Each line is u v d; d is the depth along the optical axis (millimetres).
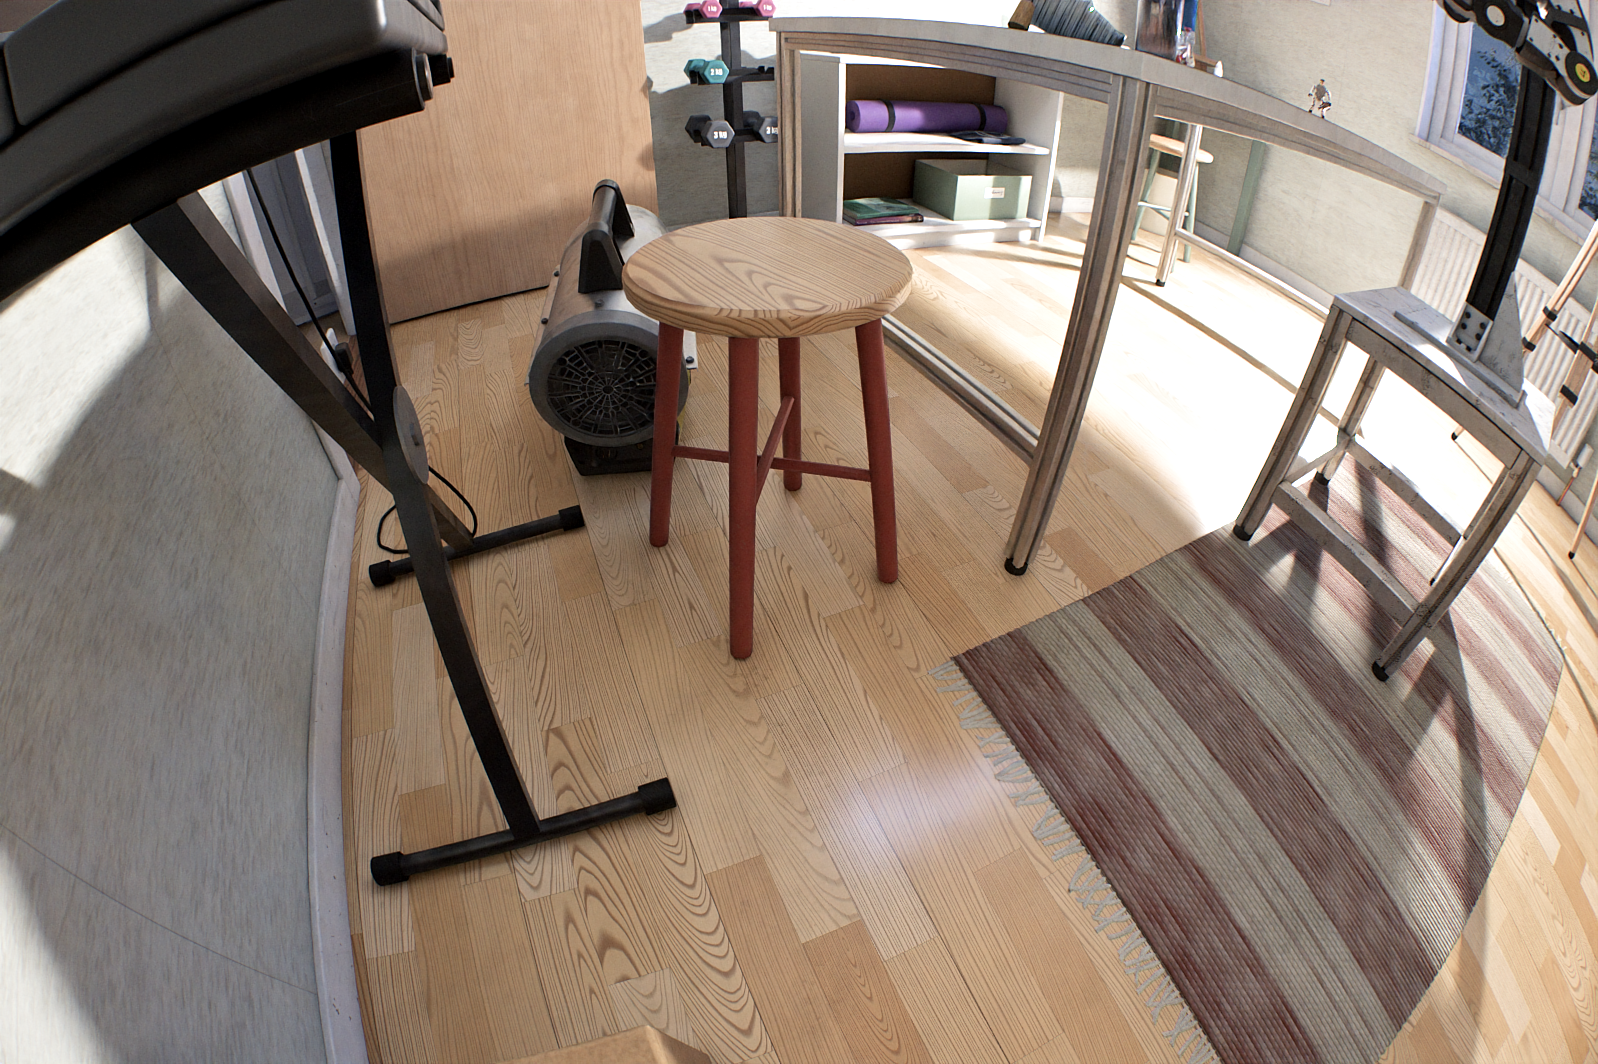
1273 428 1225
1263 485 891
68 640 314
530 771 743
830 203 1780
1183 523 1005
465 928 599
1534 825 451
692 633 889
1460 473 1108
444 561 606
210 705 497
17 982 151
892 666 836
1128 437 1190
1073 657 821
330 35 146
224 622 568
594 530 1044
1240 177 2015
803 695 811
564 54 1364
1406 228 1369
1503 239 421
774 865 655
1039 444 798
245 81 143
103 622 363
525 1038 517
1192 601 873
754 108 1789
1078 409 737
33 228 173
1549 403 498
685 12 1416
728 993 556
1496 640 717
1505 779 526
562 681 837
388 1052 488
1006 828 664
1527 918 357
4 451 265
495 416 1310
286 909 494
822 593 931
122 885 287
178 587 492
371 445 549
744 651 843
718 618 906
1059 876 615
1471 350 541
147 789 360
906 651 852
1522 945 333
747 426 662
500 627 905
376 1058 481
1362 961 442
